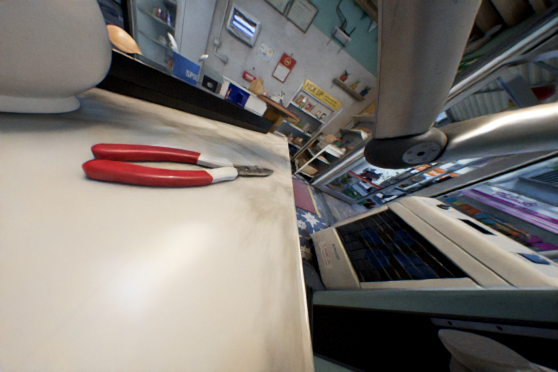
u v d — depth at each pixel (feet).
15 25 0.165
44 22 0.178
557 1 2.831
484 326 0.667
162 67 0.654
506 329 0.625
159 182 0.252
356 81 6.792
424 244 2.131
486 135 0.522
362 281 1.977
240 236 0.263
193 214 0.253
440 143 0.560
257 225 0.307
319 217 4.655
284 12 5.476
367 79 6.689
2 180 0.167
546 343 0.552
